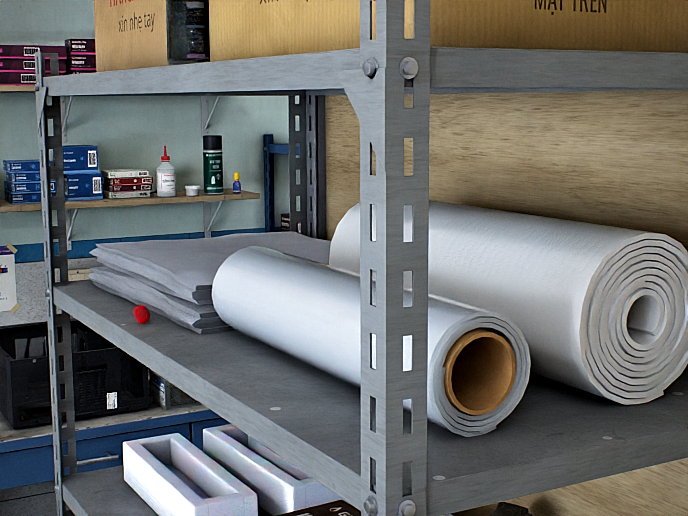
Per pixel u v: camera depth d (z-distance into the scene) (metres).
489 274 1.107
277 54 1.079
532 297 1.041
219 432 1.809
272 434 0.987
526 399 1.053
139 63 1.473
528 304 1.046
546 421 0.981
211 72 1.050
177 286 1.388
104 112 3.473
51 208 1.733
